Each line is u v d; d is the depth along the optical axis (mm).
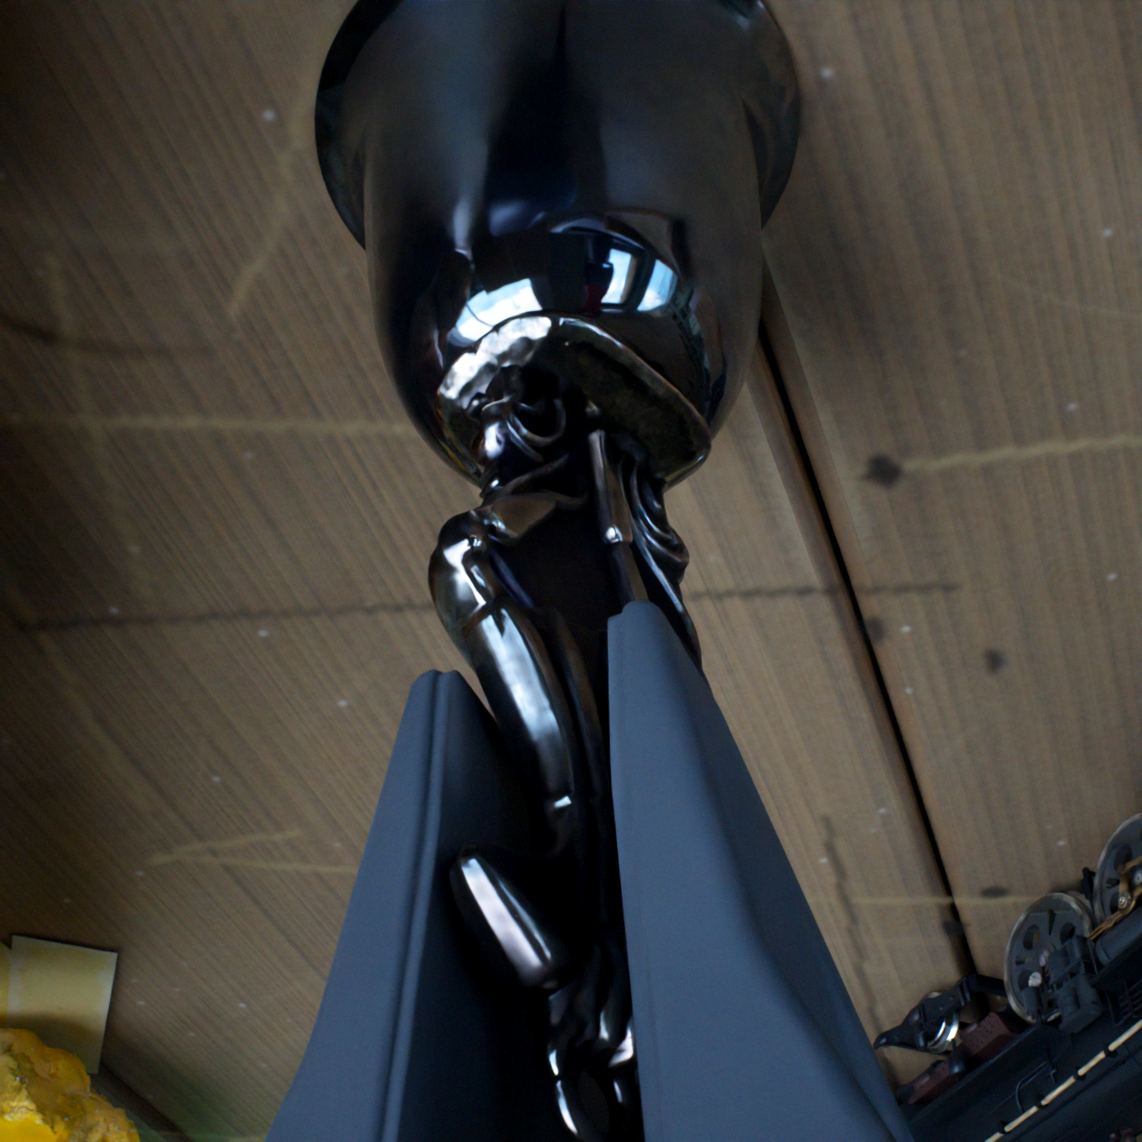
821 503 219
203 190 172
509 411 123
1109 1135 246
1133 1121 243
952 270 183
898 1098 291
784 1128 72
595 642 114
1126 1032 237
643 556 127
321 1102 85
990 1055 267
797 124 168
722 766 97
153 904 263
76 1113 268
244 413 194
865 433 200
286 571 212
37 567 210
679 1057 78
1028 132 171
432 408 136
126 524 205
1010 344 191
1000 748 243
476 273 130
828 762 243
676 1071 77
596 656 113
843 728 238
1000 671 231
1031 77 166
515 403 124
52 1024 288
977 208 178
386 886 95
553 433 127
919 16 161
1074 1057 247
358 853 254
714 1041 77
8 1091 262
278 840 252
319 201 174
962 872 265
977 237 180
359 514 206
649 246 130
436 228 134
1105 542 214
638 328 129
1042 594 220
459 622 109
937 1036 281
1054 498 208
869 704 235
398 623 219
